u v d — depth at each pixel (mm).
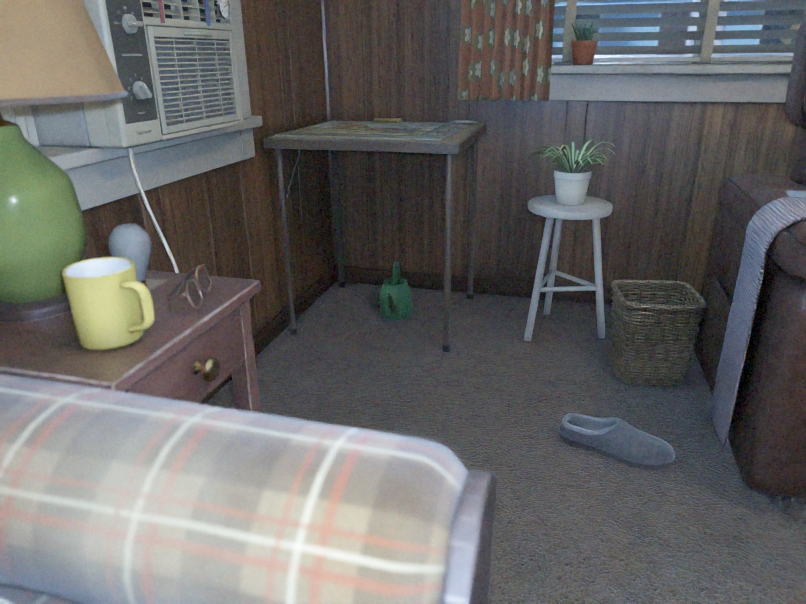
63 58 731
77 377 703
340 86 2395
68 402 571
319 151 2414
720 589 1136
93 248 1302
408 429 1629
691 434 1597
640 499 1366
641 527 1286
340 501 459
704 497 1371
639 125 2171
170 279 1008
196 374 876
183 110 1374
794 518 1307
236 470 487
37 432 535
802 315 1139
